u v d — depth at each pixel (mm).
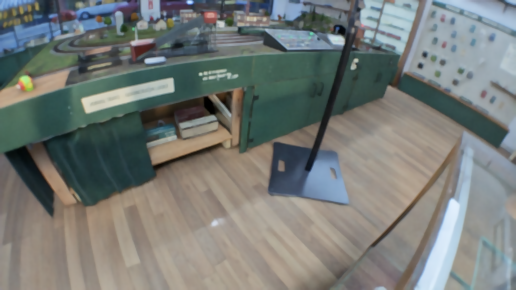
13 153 708
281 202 1377
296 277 976
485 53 2454
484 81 2622
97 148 974
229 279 939
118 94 883
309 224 1254
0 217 846
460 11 2548
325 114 1314
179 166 1535
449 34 2892
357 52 1968
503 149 2540
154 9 3961
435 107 3383
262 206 1336
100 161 1030
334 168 1675
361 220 1298
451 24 2762
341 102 2325
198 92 1164
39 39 2532
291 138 1988
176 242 1061
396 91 3788
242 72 1274
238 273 971
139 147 1142
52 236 895
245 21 2105
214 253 1044
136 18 2005
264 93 1492
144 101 990
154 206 1225
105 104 865
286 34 1587
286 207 1348
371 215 1336
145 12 3881
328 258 1072
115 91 866
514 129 2341
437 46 3170
